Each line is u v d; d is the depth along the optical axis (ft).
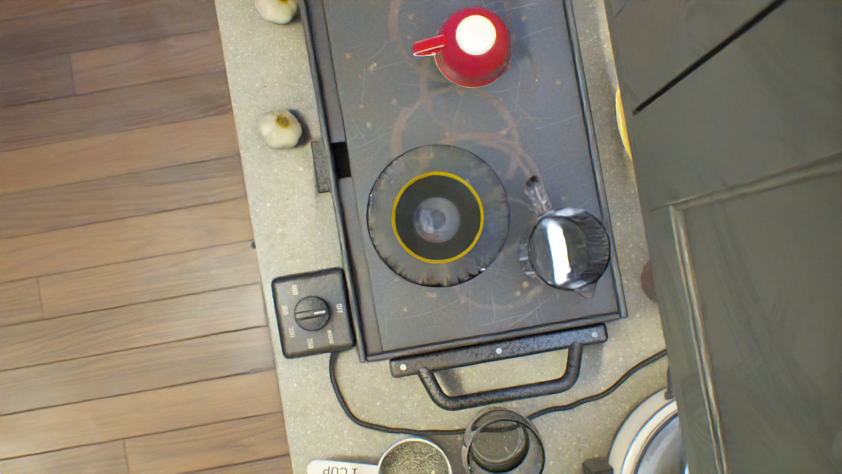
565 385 4.045
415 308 4.083
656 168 2.300
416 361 4.081
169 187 7.236
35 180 7.240
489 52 3.898
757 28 1.549
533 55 4.122
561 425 4.233
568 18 4.105
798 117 1.451
